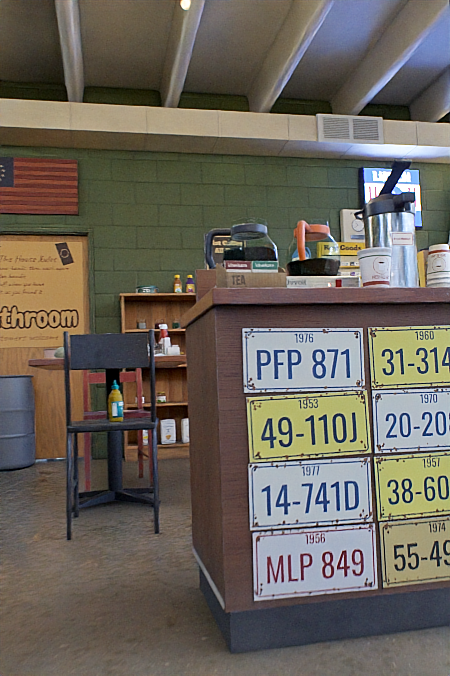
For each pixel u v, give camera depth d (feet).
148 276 17.624
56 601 5.657
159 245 17.761
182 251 17.883
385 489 4.753
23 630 4.999
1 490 12.182
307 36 13.861
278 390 4.645
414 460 4.821
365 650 4.399
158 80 17.524
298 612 4.546
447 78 17.577
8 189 16.955
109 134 16.616
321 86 18.270
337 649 4.432
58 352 9.747
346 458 4.719
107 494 10.284
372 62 16.298
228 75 17.416
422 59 16.930
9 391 15.326
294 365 4.687
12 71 16.768
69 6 12.493
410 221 5.948
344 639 4.598
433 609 4.761
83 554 7.234
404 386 4.855
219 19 14.729
